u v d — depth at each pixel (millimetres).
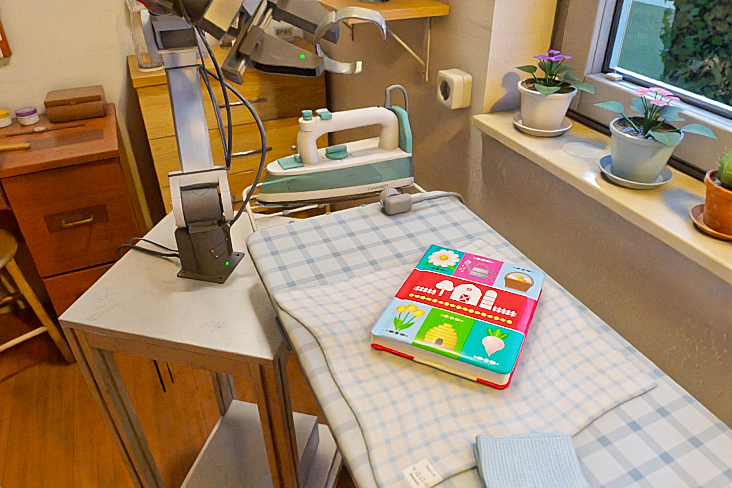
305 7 575
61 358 1810
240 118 1721
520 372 595
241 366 770
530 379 586
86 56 1688
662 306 739
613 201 748
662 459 500
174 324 803
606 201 760
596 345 627
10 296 1831
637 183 749
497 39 959
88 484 1413
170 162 1700
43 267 1544
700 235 661
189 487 1148
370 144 998
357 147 987
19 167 1373
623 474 488
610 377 585
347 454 514
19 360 1800
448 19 1062
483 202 1105
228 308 834
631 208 722
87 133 1557
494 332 604
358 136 1672
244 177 1835
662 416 542
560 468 479
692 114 770
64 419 1594
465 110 1085
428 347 588
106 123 1624
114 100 1793
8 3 1526
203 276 898
